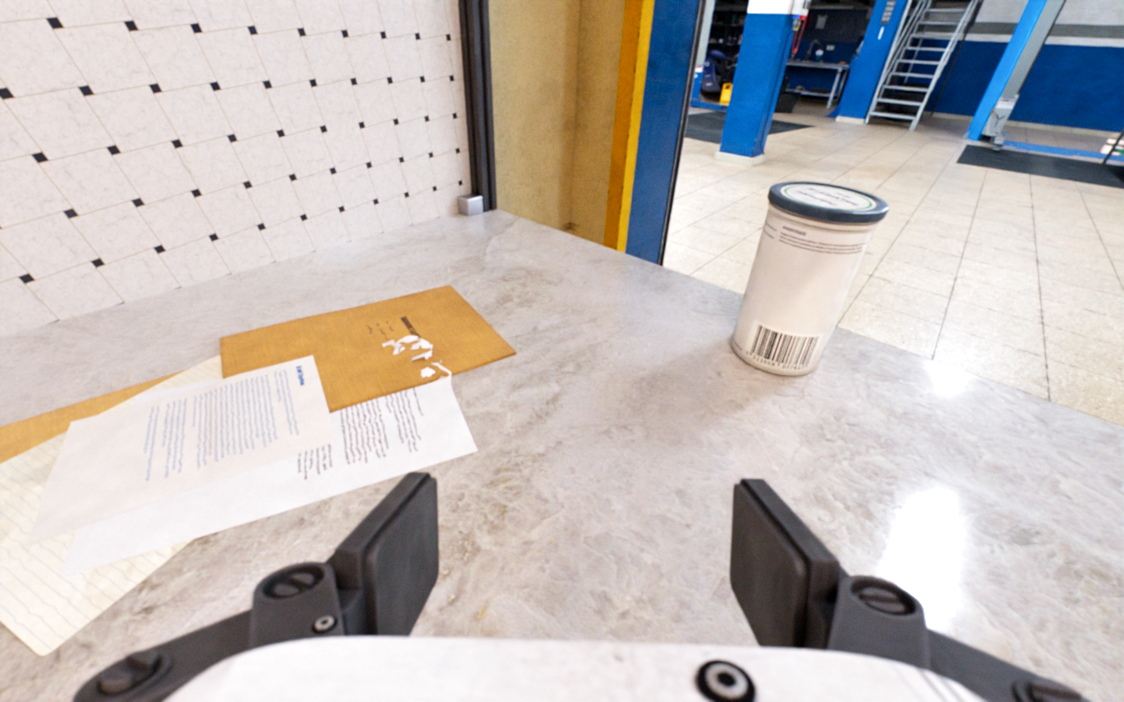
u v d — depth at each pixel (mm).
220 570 337
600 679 52
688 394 528
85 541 345
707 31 8932
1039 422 516
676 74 1397
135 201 606
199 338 575
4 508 363
